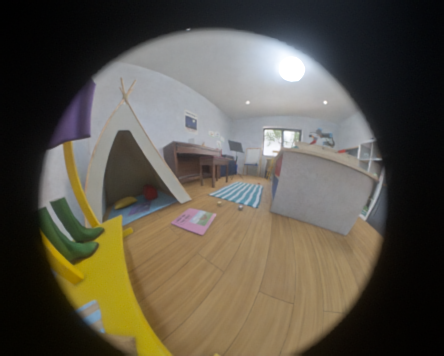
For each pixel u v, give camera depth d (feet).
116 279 0.281
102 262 0.330
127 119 1.143
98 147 0.763
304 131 4.558
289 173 1.497
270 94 3.016
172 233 1.477
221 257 1.061
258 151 7.988
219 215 2.058
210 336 0.232
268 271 0.784
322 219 1.176
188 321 0.351
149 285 0.605
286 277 0.640
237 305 0.497
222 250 1.170
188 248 1.196
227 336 0.226
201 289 0.671
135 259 0.864
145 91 1.640
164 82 1.912
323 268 0.484
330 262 0.482
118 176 2.326
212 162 3.876
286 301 0.392
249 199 2.912
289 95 2.289
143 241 1.210
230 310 0.458
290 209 1.737
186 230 1.573
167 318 0.337
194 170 6.465
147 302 0.423
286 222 1.639
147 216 1.964
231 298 0.572
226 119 7.922
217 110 6.278
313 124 3.473
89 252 0.296
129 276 0.611
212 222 1.811
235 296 0.587
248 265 0.914
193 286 0.696
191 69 1.572
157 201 2.819
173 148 3.372
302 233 1.234
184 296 0.582
